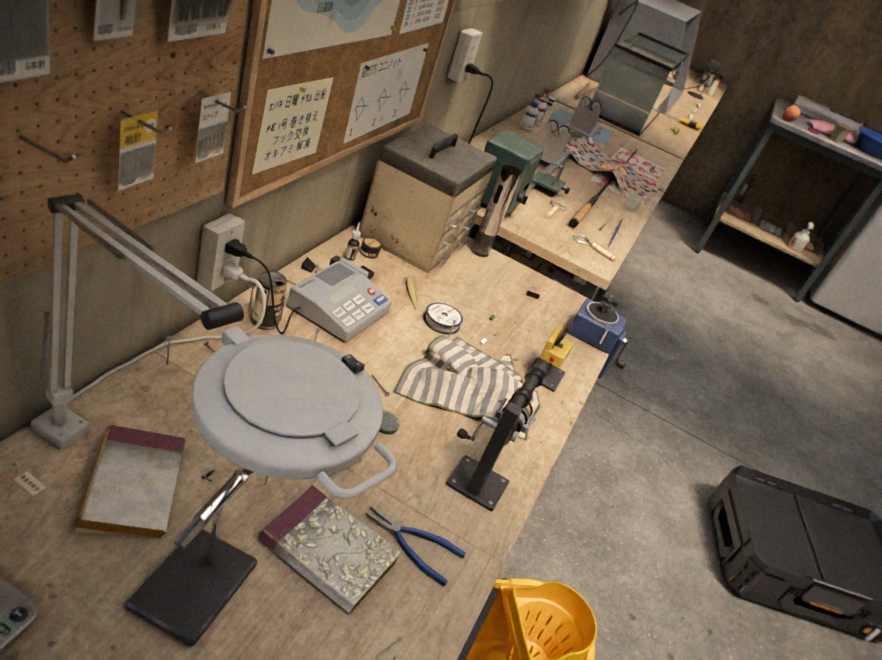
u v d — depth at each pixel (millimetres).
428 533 1086
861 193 4219
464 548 1096
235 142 1148
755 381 3252
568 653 1632
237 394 561
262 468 536
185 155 1023
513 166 1724
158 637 857
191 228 1167
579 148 2480
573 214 2065
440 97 1884
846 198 4212
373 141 1596
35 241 852
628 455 2569
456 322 1457
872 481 2910
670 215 4558
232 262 1256
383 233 1689
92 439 1046
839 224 4344
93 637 835
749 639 2083
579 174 2334
